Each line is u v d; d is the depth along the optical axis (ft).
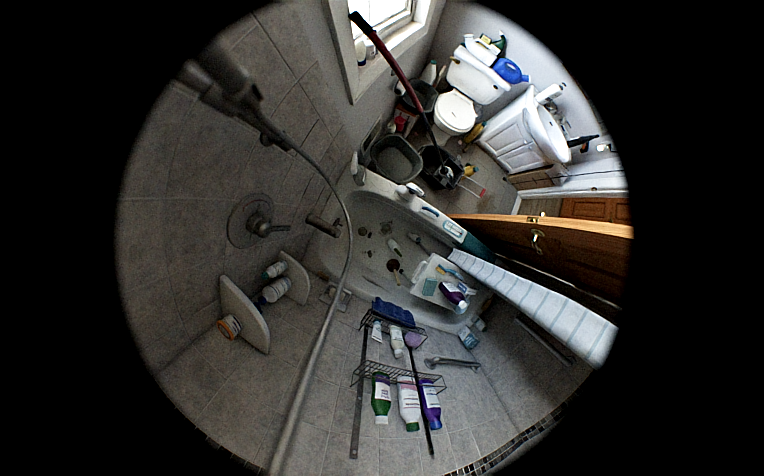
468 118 2.281
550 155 1.346
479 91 1.780
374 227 3.887
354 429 0.623
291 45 0.275
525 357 1.287
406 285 4.181
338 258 3.568
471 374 1.785
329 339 1.620
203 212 0.503
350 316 2.286
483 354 2.237
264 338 0.885
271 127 0.463
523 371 1.135
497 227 1.999
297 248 2.369
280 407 0.565
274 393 0.654
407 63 1.480
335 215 2.817
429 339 2.593
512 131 2.007
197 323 0.558
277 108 0.601
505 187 3.811
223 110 0.235
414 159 2.666
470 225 3.107
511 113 1.665
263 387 0.644
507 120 1.848
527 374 1.020
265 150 0.763
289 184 1.298
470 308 3.202
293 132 0.901
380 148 2.701
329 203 2.661
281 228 1.238
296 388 0.231
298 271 1.802
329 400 0.847
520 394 0.853
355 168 1.705
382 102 2.020
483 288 3.120
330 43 0.433
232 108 0.257
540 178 2.397
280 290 1.558
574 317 0.394
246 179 0.747
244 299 0.840
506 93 1.533
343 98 1.139
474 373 1.825
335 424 0.625
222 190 0.588
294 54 0.346
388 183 2.560
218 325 0.712
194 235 0.479
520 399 0.778
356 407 0.865
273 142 0.663
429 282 2.605
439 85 2.624
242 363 0.708
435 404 0.906
